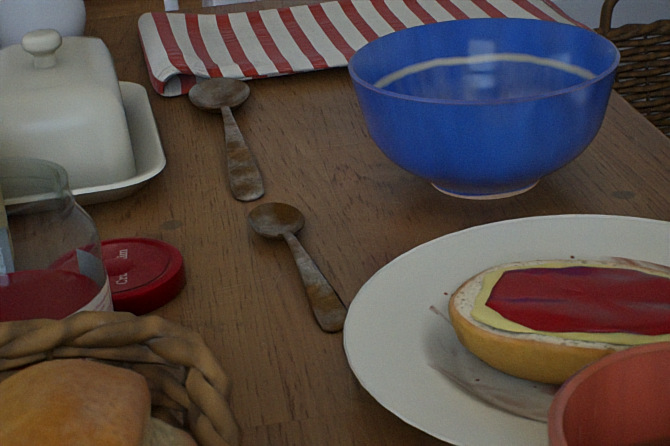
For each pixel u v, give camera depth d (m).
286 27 0.961
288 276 0.598
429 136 0.615
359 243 0.625
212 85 0.847
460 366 0.503
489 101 0.594
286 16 0.984
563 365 0.470
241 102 0.801
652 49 1.163
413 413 0.451
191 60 0.860
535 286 0.504
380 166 0.714
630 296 0.491
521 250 0.569
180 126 0.799
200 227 0.656
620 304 0.485
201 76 0.849
